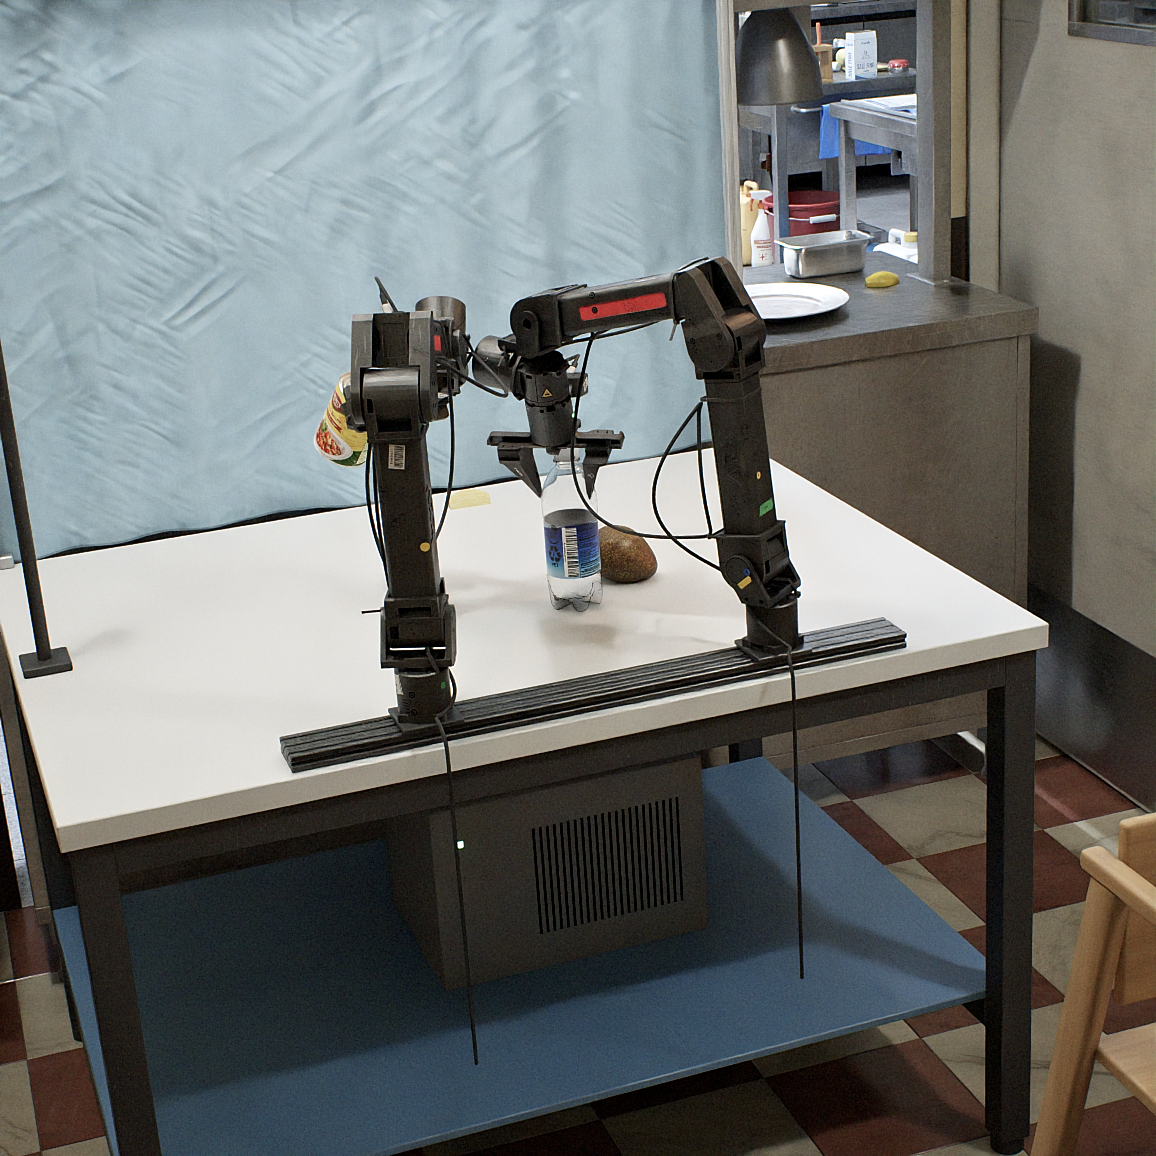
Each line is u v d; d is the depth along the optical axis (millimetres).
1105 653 3702
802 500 3029
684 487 3123
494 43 3011
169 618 2728
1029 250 3722
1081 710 3818
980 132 3735
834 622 2566
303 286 3025
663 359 3248
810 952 2853
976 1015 2771
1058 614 3840
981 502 3607
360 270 3035
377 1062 2664
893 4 9354
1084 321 3586
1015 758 2578
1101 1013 2010
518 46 3015
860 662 2443
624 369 3226
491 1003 2781
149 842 2212
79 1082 3087
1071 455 3702
